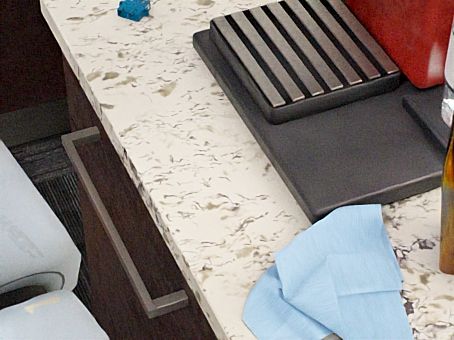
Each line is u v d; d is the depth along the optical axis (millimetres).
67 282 364
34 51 2175
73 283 372
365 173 1036
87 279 2085
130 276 1107
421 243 1007
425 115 1074
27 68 2195
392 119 1087
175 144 1092
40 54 2186
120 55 1184
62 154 2312
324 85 1116
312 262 966
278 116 1070
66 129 2358
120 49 1191
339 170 1038
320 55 1148
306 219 1026
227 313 950
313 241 986
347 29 1178
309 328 929
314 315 929
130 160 1079
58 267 339
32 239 325
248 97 1107
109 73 1164
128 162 1089
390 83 1105
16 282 321
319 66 1102
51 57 2202
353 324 942
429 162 1047
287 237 1010
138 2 1232
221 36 1138
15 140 2320
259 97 1080
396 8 1097
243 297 963
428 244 1006
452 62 1027
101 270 1497
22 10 2101
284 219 1025
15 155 2309
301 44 1125
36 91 2242
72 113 1366
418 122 1078
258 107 1091
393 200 1034
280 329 938
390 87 1109
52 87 2252
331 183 1027
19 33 2133
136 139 1096
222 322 944
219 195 1045
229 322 944
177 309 1146
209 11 1238
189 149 1087
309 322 932
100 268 1500
